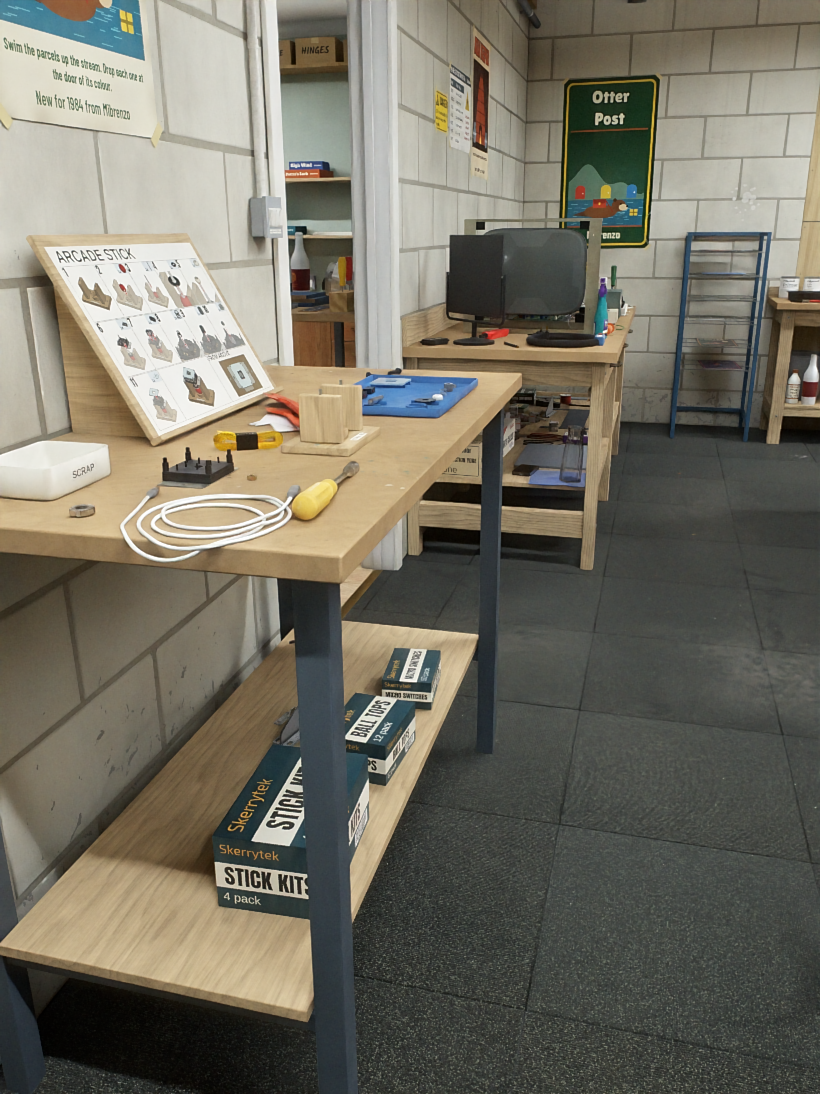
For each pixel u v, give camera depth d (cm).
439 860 181.4
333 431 125.7
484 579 204.0
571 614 296.7
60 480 104.8
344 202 591.5
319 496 97.9
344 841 105.3
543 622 290.8
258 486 110.0
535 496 427.6
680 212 543.1
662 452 510.0
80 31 136.0
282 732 167.7
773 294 542.9
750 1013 145.7
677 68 519.6
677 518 394.1
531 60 537.2
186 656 184.5
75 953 120.3
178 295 152.8
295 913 126.1
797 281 526.5
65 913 127.4
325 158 585.5
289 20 552.5
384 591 316.4
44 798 142.5
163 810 149.9
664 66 520.9
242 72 188.0
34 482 103.4
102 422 137.6
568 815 195.1
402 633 215.1
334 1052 113.6
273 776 138.0
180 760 164.0
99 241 138.8
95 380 135.6
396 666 185.7
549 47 532.6
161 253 153.7
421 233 335.5
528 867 179.3
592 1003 147.8
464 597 310.9
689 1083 133.9
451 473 346.7
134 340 135.6
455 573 332.6
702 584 321.1
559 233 340.8
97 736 155.5
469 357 316.9
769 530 377.8
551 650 271.5
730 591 314.7
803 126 512.9
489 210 459.8
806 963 155.6
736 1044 140.2
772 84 510.2
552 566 338.9
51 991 148.5
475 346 321.5
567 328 362.8
